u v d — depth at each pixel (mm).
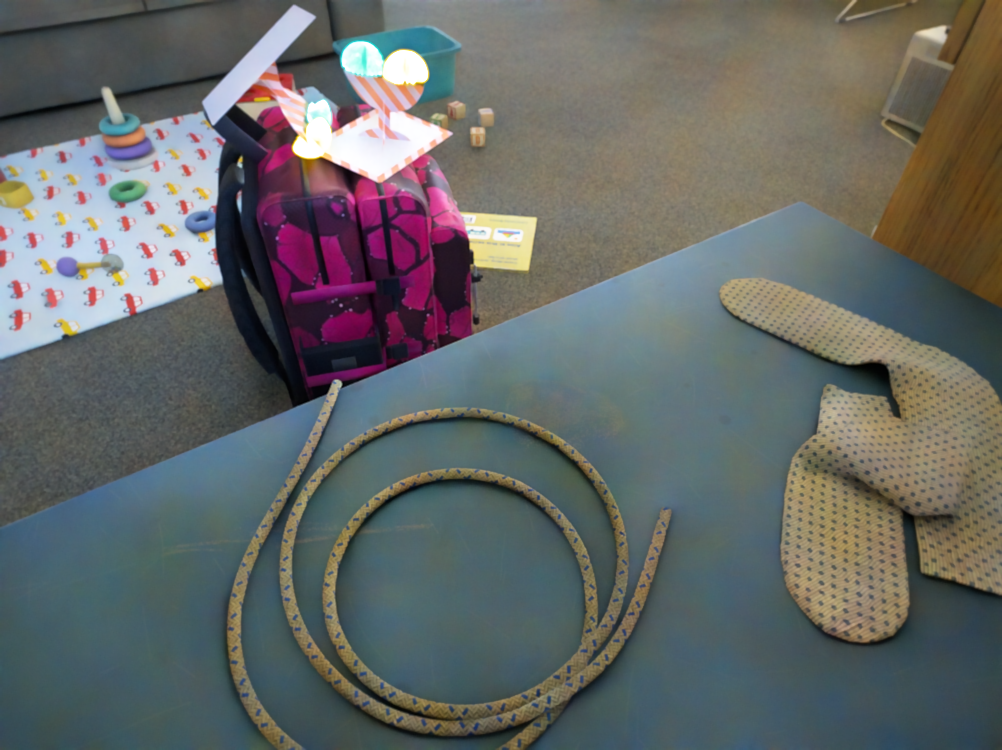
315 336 966
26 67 1860
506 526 430
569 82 2211
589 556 415
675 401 512
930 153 678
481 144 1857
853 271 639
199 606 389
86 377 1188
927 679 363
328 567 400
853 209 1633
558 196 1666
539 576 405
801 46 2487
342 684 351
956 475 441
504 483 447
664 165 1791
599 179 1732
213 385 1176
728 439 485
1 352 1220
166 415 1124
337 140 919
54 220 1556
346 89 2151
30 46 1836
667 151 1851
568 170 1766
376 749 336
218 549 417
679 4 2860
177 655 369
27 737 338
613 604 383
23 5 1763
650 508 441
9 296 1347
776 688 359
